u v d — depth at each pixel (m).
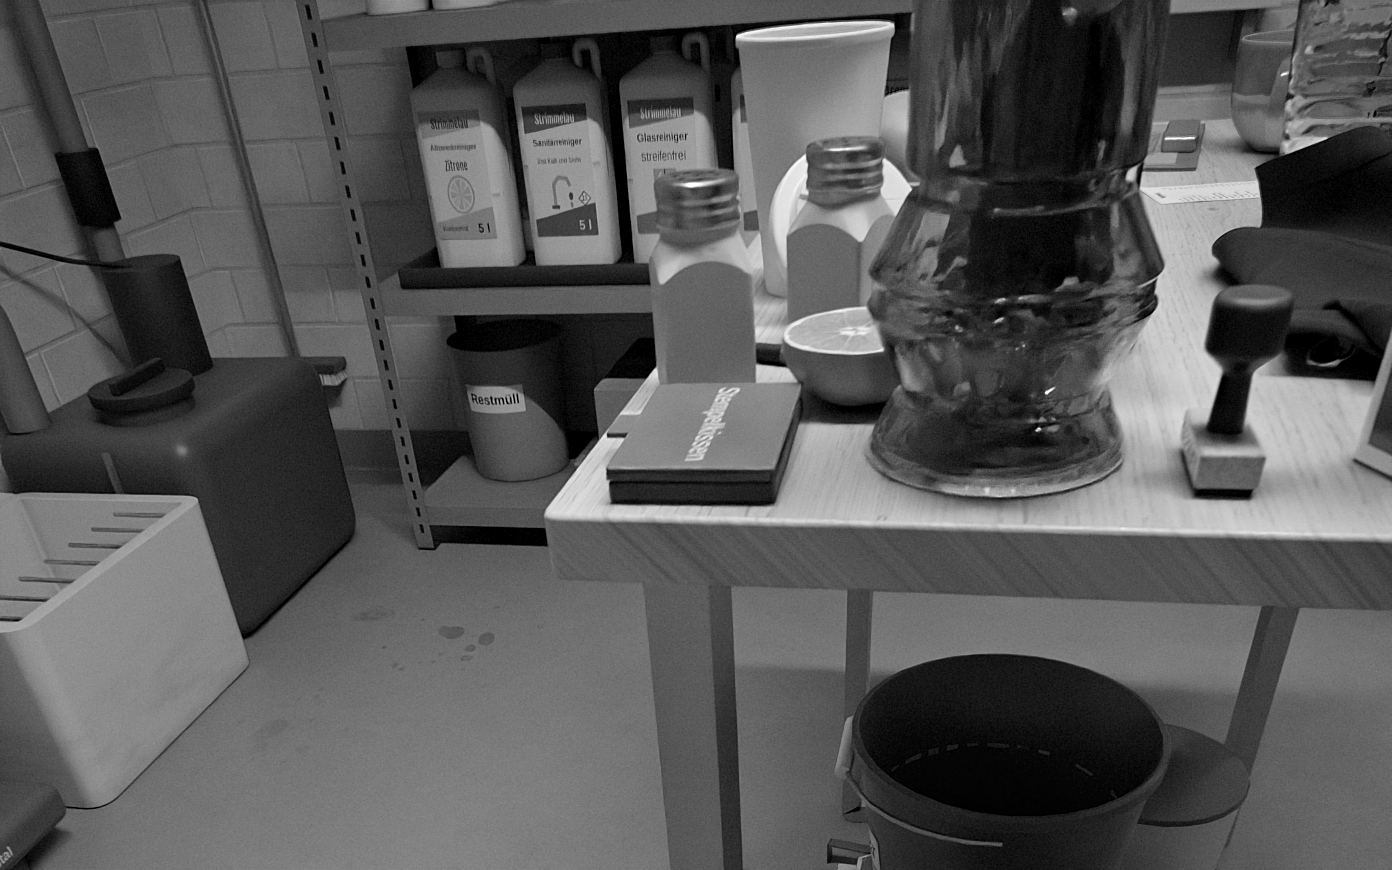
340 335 2.781
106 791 1.856
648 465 0.476
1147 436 0.502
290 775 1.899
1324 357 0.567
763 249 0.721
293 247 2.674
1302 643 1.996
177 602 1.974
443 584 2.422
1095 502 0.452
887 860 1.123
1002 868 1.030
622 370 2.387
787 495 0.479
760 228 0.715
